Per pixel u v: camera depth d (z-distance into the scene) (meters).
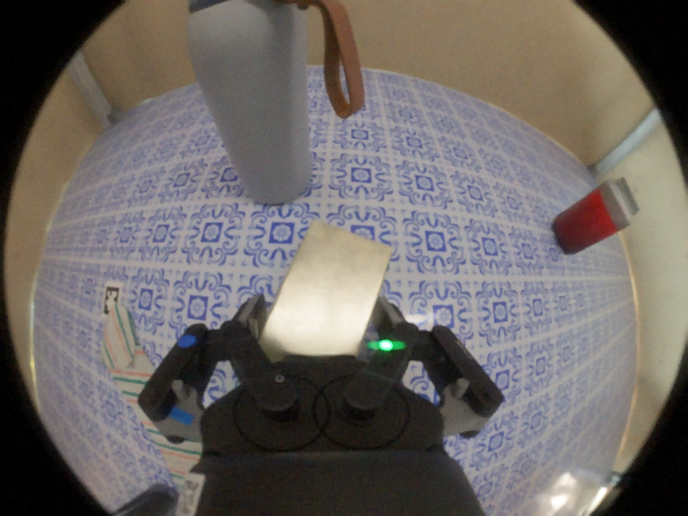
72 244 0.142
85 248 0.146
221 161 0.205
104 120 0.214
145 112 0.248
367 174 0.215
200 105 0.247
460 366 0.076
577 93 0.197
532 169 0.278
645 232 0.200
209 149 0.211
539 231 0.226
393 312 0.124
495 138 0.287
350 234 0.145
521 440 0.133
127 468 0.067
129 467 0.070
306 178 0.184
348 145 0.227
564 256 0.221
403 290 0.178
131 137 0.219
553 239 0.227
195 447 0.108
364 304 0.131
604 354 0.175
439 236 0.199
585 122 0.256
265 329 0.120
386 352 0.080
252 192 0.171
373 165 0.220
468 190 0.227
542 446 0.127
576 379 0.159
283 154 0.136
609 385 0.153
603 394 0.148
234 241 0.177
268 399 0.050
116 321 0.125
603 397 0.145
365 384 0.060
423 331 0.111
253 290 0.165
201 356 0.085
